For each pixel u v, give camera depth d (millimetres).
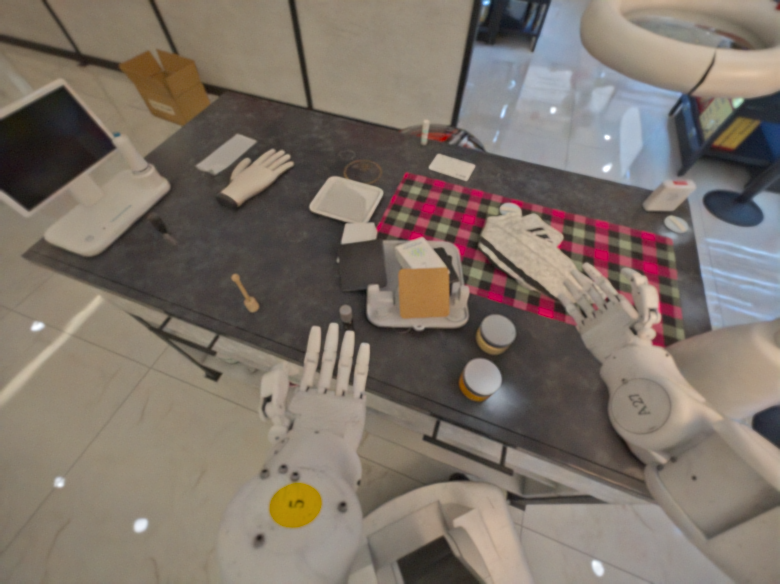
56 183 702
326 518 183
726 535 272
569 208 845
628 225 816
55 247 750
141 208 794
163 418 1356
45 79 2773
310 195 856
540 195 870
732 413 466
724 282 1770
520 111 2644
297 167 916
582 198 866
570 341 645
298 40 2110
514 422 563
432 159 945
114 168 2188
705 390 468
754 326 431
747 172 2268
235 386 1430
